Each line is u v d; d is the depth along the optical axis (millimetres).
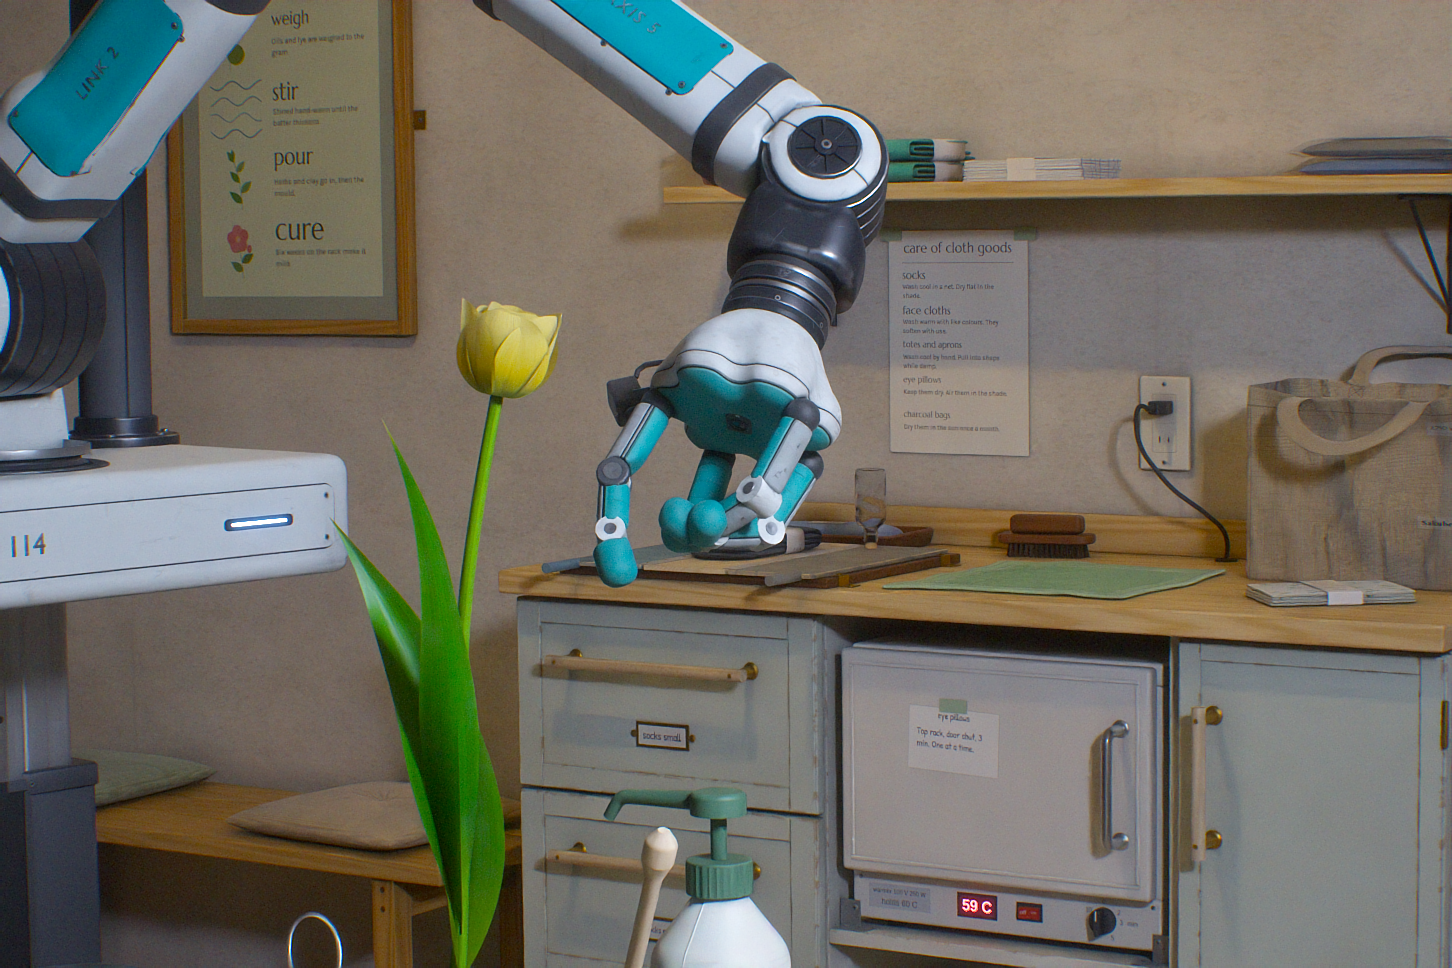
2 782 2203
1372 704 3475
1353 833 3499
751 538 1718
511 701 4735
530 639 4077
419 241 4761
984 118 4240
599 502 1716
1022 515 4139
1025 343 4229
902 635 3943
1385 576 3738
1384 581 3681
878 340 4353
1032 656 3748
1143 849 3656
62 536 1983
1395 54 3927
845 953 3933
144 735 5140
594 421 4615
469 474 4744
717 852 1682
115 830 4672
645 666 3931
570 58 1846
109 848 5202
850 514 4379
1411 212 3932
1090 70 4151
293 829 4518
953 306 4283
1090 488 4198
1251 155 4040
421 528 1391
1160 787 3670
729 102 1799
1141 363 4145
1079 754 3691
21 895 2218
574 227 4608
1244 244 4055
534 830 4097
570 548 4656
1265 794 3552
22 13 5165
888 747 3827
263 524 2100
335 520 2148
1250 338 4060
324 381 4880
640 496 4582
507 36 4646
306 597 4932
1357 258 3975
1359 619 3453
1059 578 3846
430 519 1395
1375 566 3745
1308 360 4020
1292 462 3809
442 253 4740
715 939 1662
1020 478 4253
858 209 1779
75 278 2048
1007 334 4243
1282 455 3814
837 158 1775
